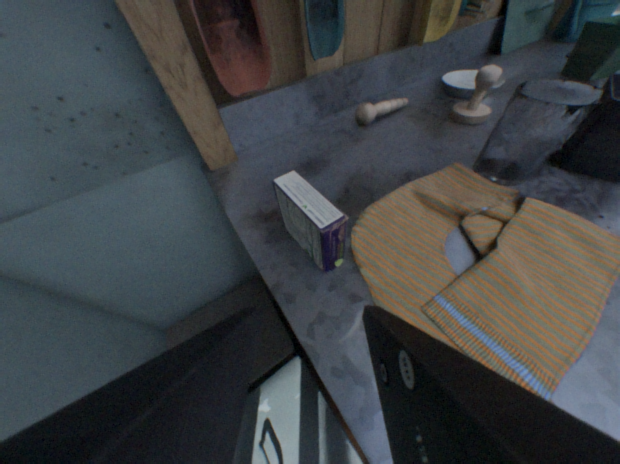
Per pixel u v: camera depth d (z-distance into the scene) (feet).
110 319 1.616
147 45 0.738
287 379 1.702
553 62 1.710
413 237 0.749
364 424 0.463
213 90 1.041
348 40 1.259
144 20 0.700
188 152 1.246
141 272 1.585
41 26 0.732
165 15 0.718
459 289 0.614
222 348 0.191
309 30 0.916
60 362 1.142
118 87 0.924
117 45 0.850
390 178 0.978
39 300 1.215
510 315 0.564
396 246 0.732
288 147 1.235
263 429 1.526
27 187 0.962
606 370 0.484
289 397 1.628
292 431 1.505
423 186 0.898
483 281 0.613
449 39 1.640
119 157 1.080
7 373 0.927
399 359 0.186
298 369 1.738
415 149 1.108
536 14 1.959
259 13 0.790
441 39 1.594
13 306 1.083
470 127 1.197
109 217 1.228
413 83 1.692
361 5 1.177
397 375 0.194
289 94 1.211
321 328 0.595
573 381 0.477
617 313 0.554
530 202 0.723
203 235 1.692
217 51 0.843
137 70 0.924
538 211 0.705
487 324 0.549
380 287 0.645
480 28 1.759
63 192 1.043
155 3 0.691
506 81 1.555
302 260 0.741
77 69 0.832
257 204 0.946
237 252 2.052
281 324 1.974
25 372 0.985
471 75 1.563
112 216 1.234
